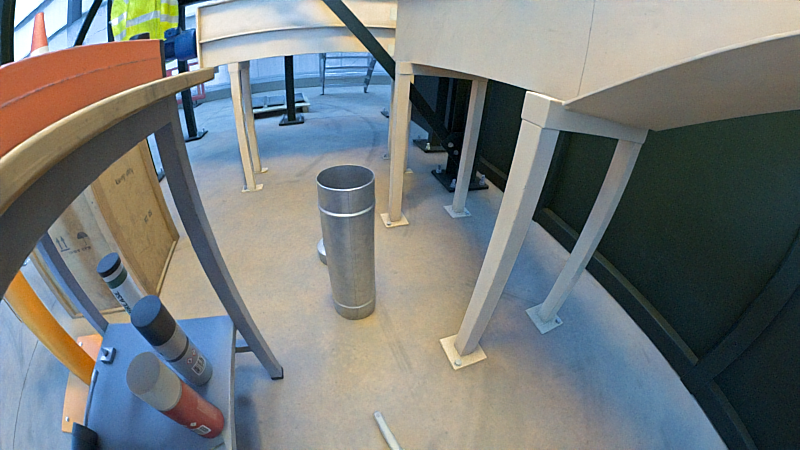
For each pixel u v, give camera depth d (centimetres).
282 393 64.9
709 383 50.3
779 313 28.0
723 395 43.5
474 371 76.9
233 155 205.1
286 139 239.5
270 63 509.7
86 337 52.3
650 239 87.4
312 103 389.7
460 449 56.5
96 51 9.1
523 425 61.4
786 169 25.7
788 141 22.7
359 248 72.6
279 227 128.5
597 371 74.0
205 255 39.3
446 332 88.8
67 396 29.6
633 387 66.2
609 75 28.3
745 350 39.8
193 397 26.9
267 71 517.8
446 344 84.0
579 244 73.8
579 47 31.3
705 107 25.7
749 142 38.9
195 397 27.5
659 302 83.0
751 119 35.8
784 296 25.4
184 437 27.8
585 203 120.9
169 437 26.5
